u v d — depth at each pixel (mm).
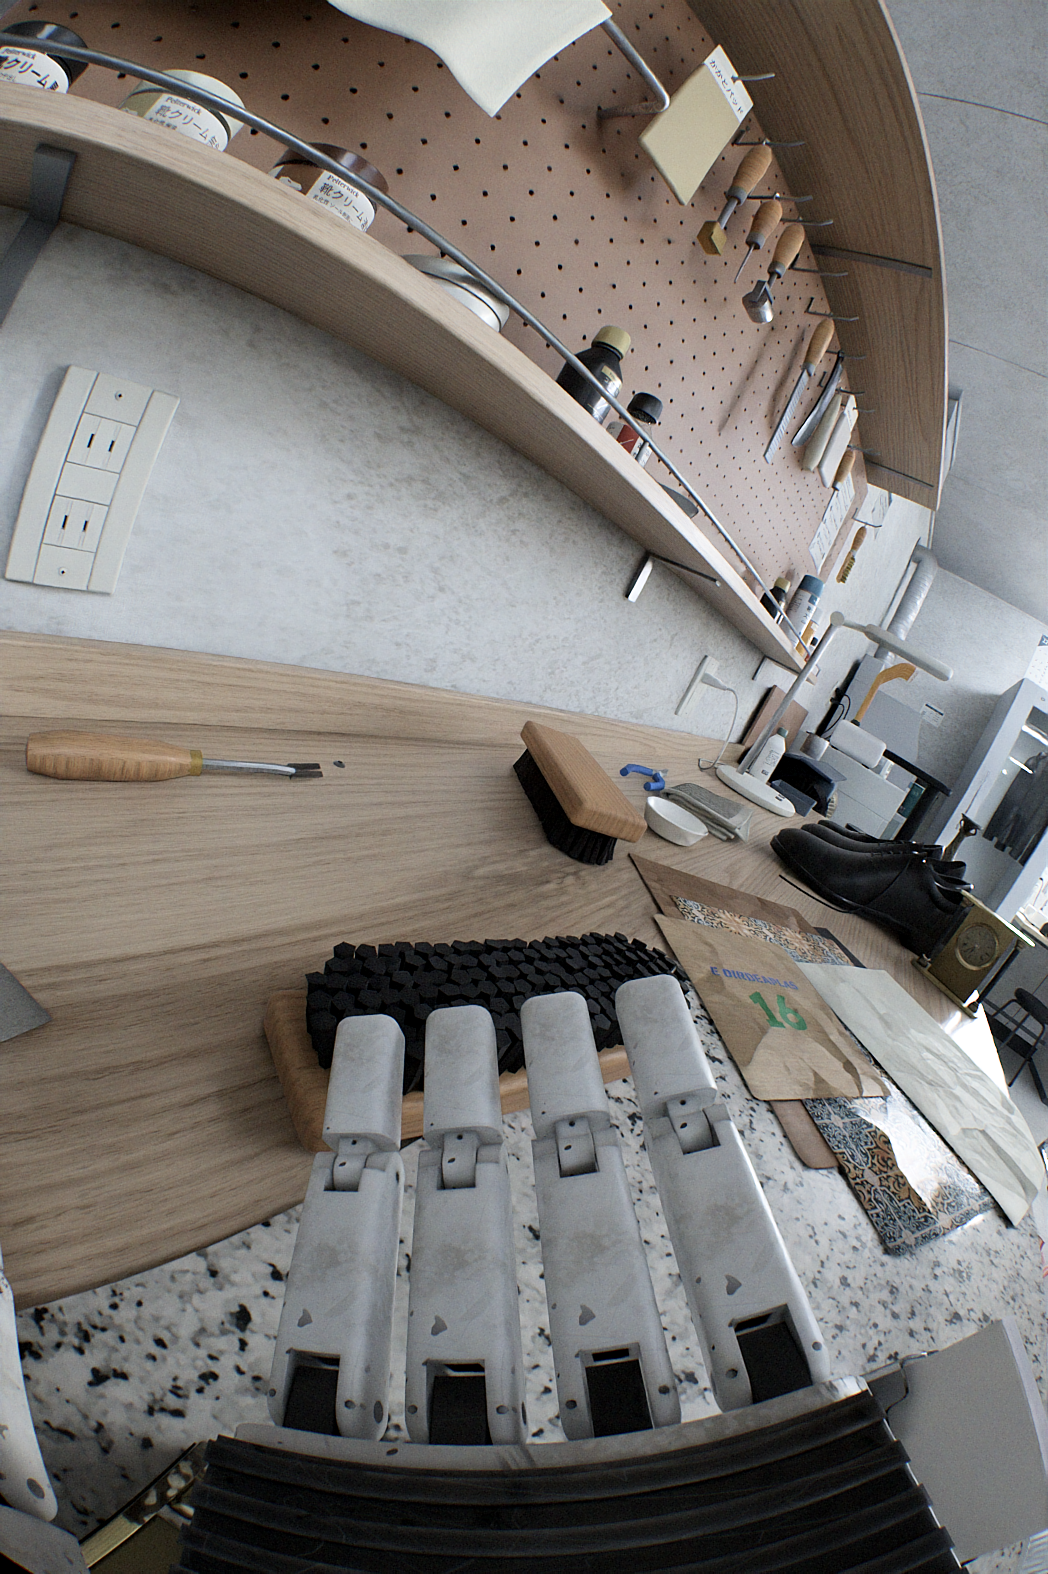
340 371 292
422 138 189
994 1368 61
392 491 378
